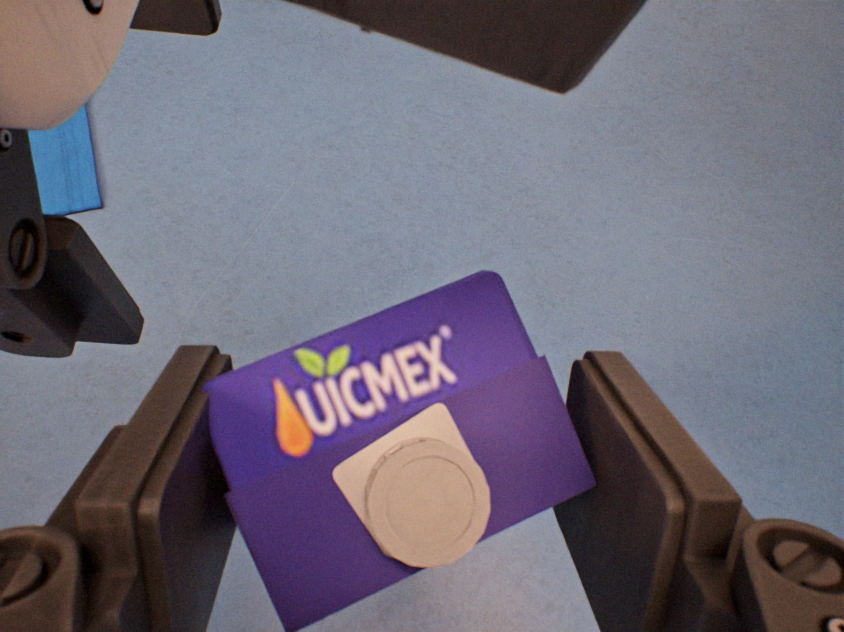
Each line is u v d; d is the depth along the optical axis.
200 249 0.410
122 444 0.072
